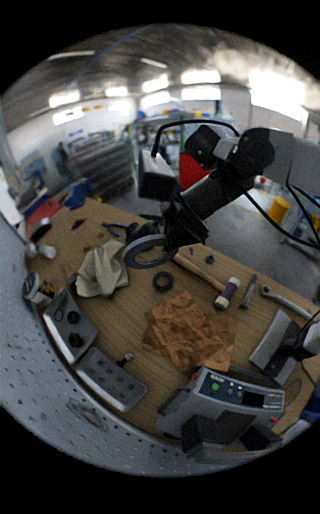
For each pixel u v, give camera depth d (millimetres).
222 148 116
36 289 300
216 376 205
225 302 329
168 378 239
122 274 445
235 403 124
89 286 417
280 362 184
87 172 1798
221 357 256
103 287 391
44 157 3085
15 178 906
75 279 425
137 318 355
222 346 280
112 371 247
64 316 346
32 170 4178
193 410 130
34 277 311
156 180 96
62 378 150
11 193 723
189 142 149
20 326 166
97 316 357
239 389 161
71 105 3212
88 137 6256
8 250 331
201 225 186
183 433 68
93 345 295
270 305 329
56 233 644
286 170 74
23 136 2092
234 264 441
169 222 178
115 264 466
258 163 91
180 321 341
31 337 180
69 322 326
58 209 871
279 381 146
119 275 436
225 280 408
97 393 175
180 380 233
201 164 165
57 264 494
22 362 81
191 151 160
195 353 279
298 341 153
